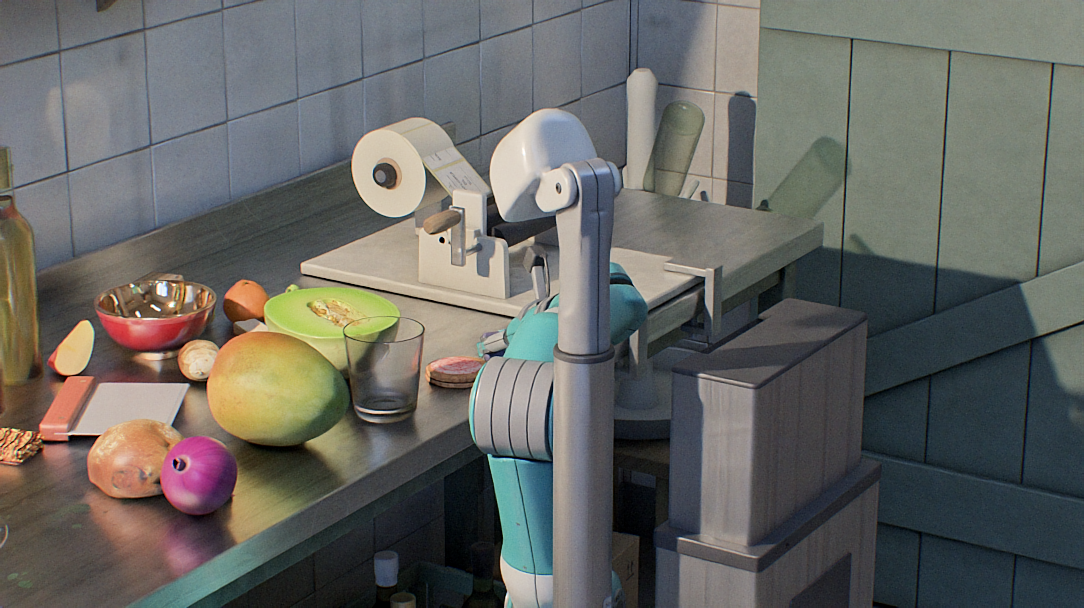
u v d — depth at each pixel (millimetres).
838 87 3704
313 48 3187
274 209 3115
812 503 2057
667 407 3684
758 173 3827
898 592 3907
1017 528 3730
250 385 2311
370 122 3334
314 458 2346
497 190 1933
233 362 2332
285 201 3132
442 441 2419
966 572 3825
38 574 2082
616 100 3943
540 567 2122
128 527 2182
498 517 3709
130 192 2913
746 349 2002
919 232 3698
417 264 2923
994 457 3737
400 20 3353
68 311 2792
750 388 1923
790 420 1990
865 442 3860
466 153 3568
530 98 3701
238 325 2698
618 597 2223
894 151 3682
